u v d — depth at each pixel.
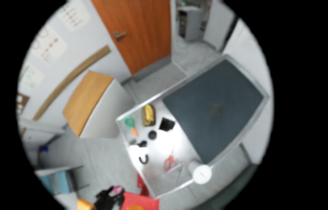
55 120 1.471
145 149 0.478
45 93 0.933
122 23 0.743
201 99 0.498
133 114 0.579
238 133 0.358
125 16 0.687
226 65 0.534
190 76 0.581
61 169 1.142
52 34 0.502
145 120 0.492
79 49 0.837
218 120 0.425
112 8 0.559
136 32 0.911
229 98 0.447
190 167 0.353
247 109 0.381
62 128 1.755
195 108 0.489
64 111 0.917
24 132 0.846
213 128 0.418
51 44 0.570
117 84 0.963
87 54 0.953
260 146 0.507
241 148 0.840
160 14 0.801
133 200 0.456
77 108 0.857
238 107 0.408
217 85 0.500
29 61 0.497
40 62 0.611
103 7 0.513
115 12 0.607
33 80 0.671
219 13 0.923
